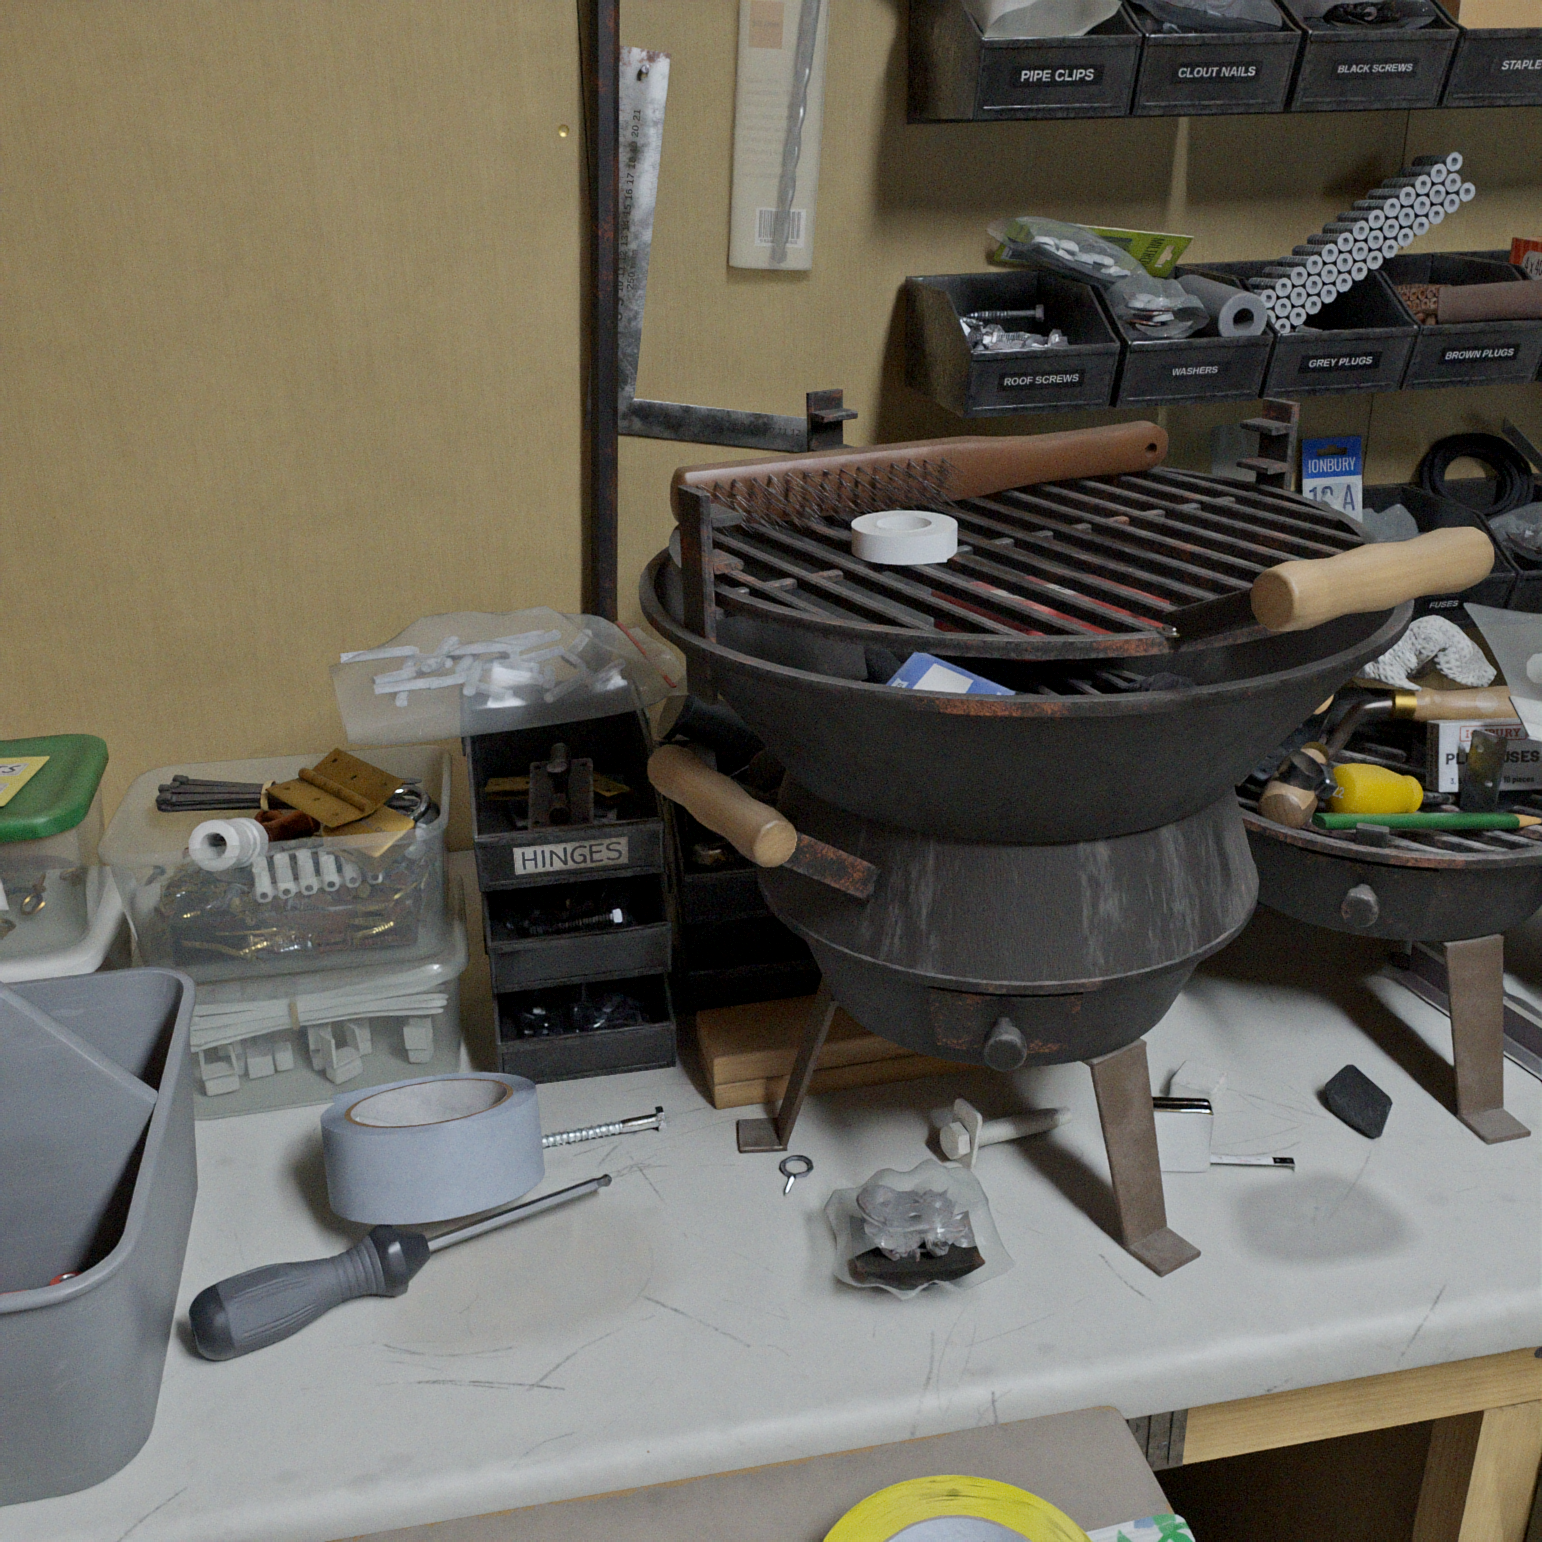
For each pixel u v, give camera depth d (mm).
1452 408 1249
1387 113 1148
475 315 1079
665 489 1151
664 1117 883
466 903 1147
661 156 1063
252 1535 654
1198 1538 1343
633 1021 962
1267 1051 948
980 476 806
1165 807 684
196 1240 812
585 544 1155
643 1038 923
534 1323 751
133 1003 836
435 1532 663
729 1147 874
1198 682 831
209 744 1158
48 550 1084
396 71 1012
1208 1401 733
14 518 1071
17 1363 622
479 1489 669
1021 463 812
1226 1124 883
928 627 619
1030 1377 714
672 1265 786
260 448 1085
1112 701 594
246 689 1148
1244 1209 814
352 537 1121
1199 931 726
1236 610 573
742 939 1016
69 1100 710
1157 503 796
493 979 895
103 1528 648
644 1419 695
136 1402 668
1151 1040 962
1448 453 1250
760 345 1124
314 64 1002
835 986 797
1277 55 960
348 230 1043
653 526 1160
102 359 1044
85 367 1044
